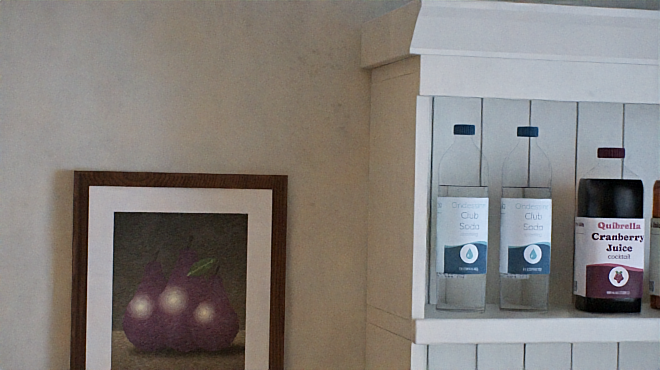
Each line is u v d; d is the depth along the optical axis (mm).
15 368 2019
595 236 2060
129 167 2057
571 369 2238
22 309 2020
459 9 1837
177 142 2075
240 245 2087
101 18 2043
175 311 2064
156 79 2066
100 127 2045
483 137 2191
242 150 2101
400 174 1973
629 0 2263
